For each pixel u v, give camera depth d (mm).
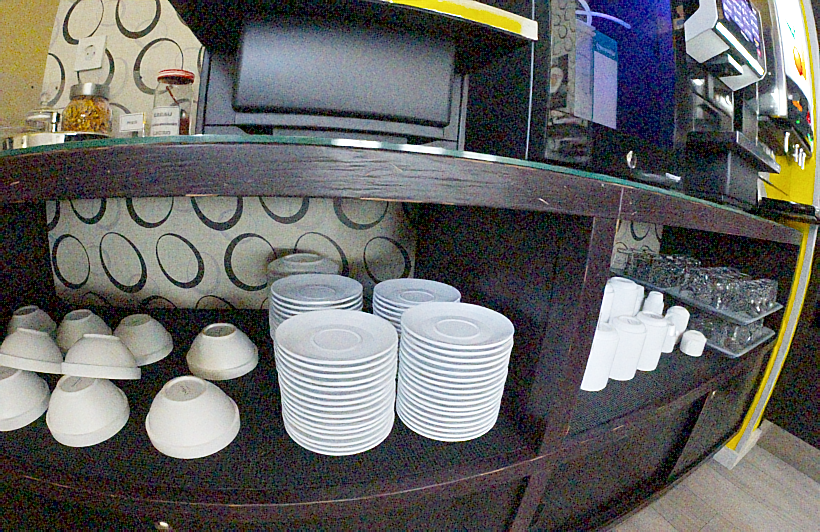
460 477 363
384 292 588
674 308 747
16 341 289
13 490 202
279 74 241
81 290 647
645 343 607
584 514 569
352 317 464
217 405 371
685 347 668
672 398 509
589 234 338
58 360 350
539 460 398
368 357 350
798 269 700
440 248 747
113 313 641
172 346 556
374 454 390
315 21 239
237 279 787
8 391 242
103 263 660
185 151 206
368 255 879
